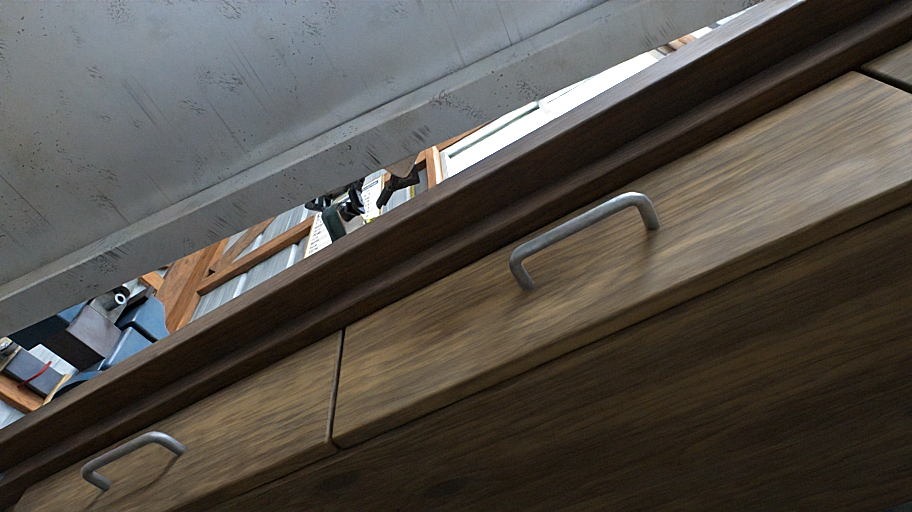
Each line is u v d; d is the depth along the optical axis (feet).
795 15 1.413
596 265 1.377
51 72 1.332
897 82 1.280
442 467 1.502
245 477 1.524
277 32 1.304
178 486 1.662
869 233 1.109
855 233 1.121
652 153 1.515
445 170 6.679
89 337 2.366
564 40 1.225
